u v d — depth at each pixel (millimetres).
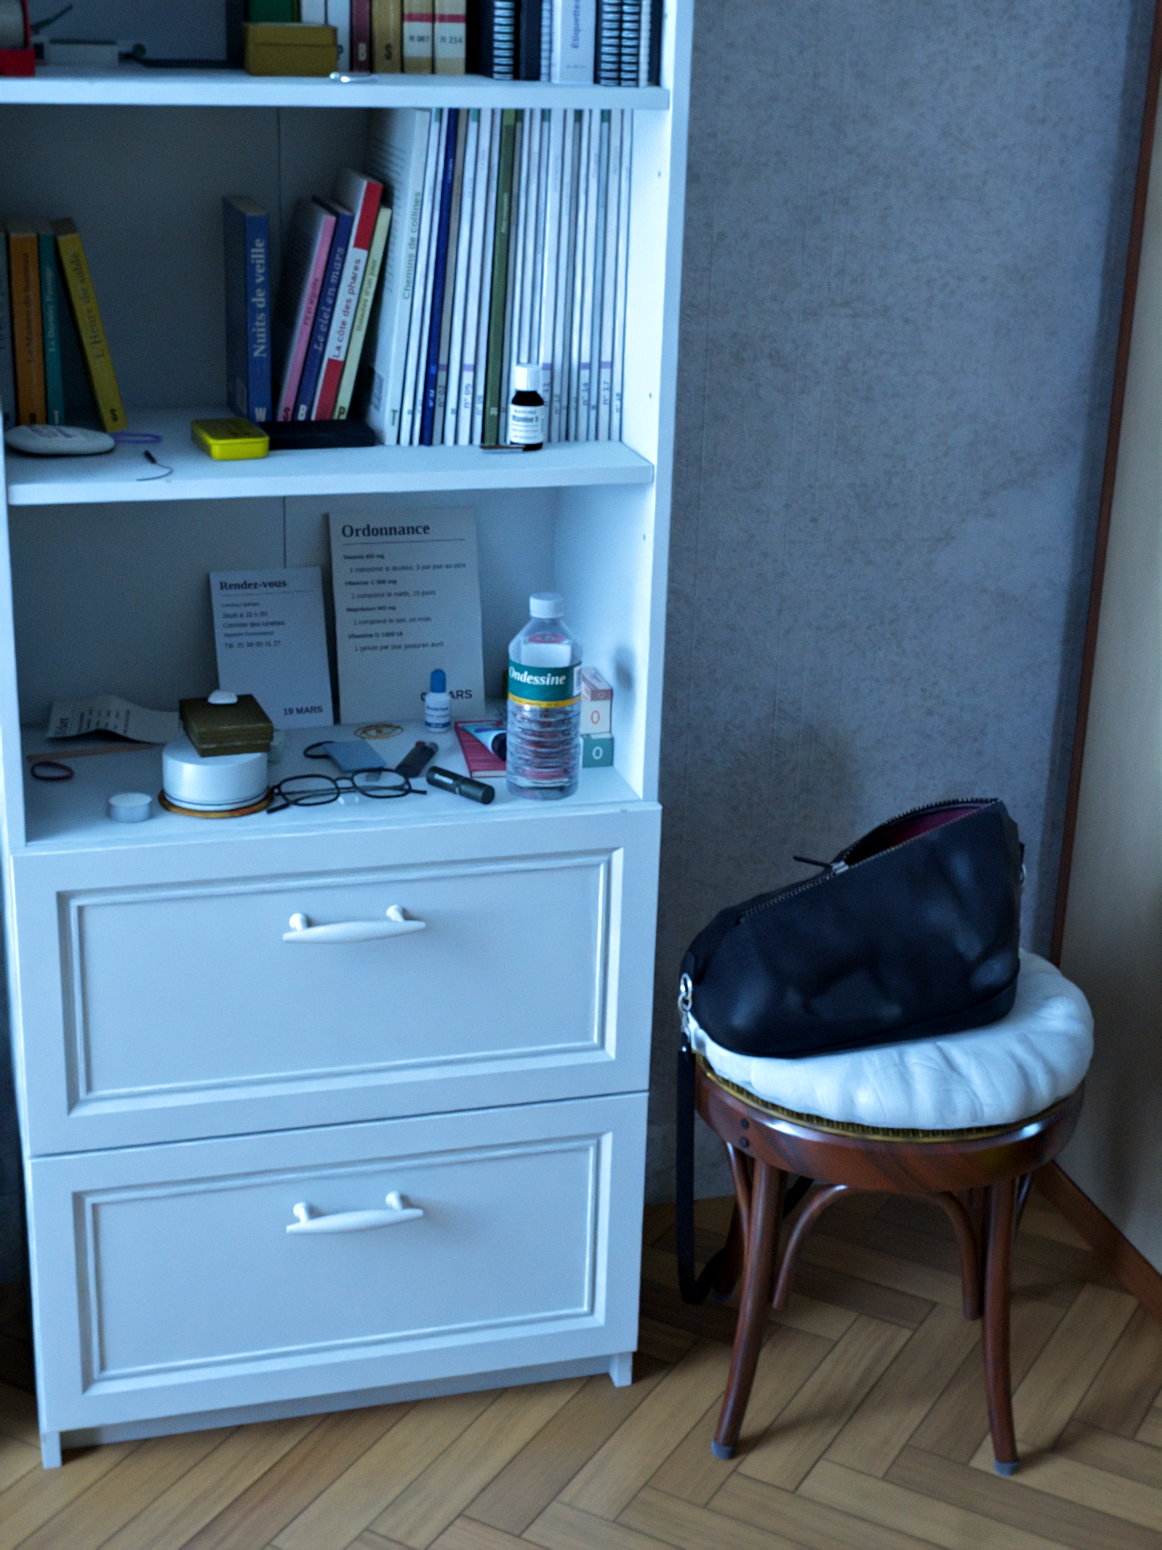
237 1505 2169
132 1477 2203
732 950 2126
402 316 2036
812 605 2509
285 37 1909
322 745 2223
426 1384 2329
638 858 2137
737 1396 2241
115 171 2129
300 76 1925
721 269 2350
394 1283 2233
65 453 1981
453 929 2119
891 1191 2097
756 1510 2185
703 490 2428
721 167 2313
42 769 2163
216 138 2143
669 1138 2682
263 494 1945
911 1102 2058
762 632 2504
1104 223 2449
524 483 2005
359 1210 2194
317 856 2048
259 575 2295
